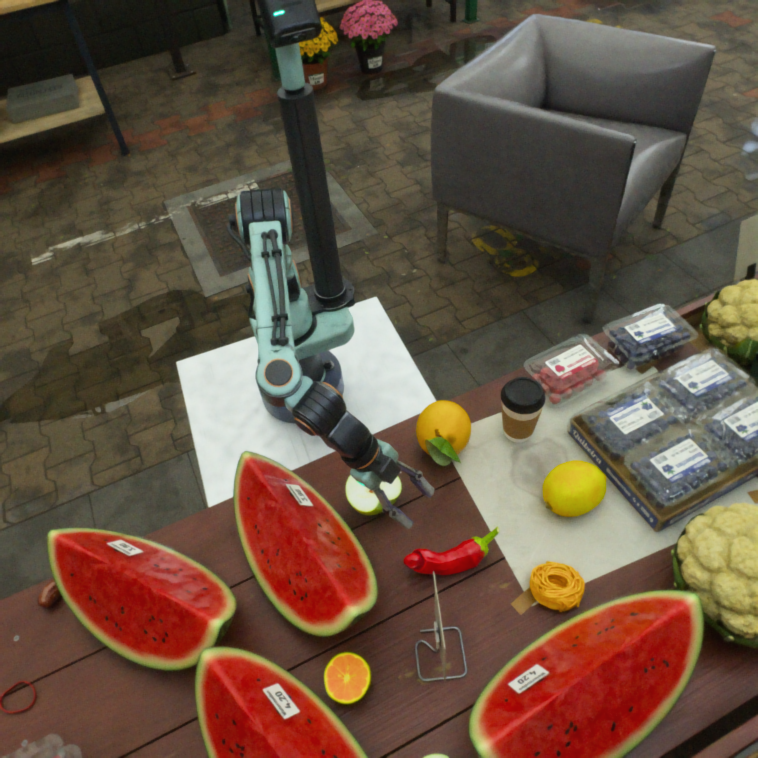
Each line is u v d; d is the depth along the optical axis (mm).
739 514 770
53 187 3288
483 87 2143
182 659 785
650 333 1069
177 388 2292
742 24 3798
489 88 2155
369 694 792
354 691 768
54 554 858
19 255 2920
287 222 762
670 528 898
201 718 738
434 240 2715
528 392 945
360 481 740
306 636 846
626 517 915
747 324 1096
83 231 3000
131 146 3496
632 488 907
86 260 2848
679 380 994
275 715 706
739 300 1123
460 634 827
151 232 2945
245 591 894
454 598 861
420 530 931
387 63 3890
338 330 1132
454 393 2162
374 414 1233
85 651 859
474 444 1020
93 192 3219
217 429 1243
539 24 2372
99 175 3325
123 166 3366
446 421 948
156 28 4213
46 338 2531
